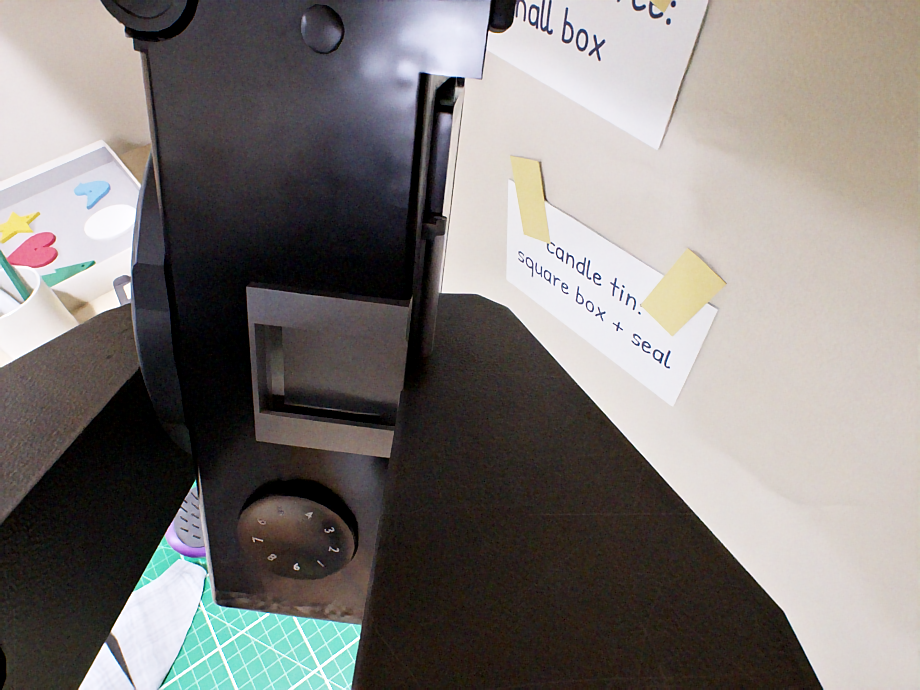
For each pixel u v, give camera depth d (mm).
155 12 51
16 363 79
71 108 675
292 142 56
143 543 77
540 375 73
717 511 264
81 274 553
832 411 183
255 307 63
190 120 55
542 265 271
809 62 134
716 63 153
